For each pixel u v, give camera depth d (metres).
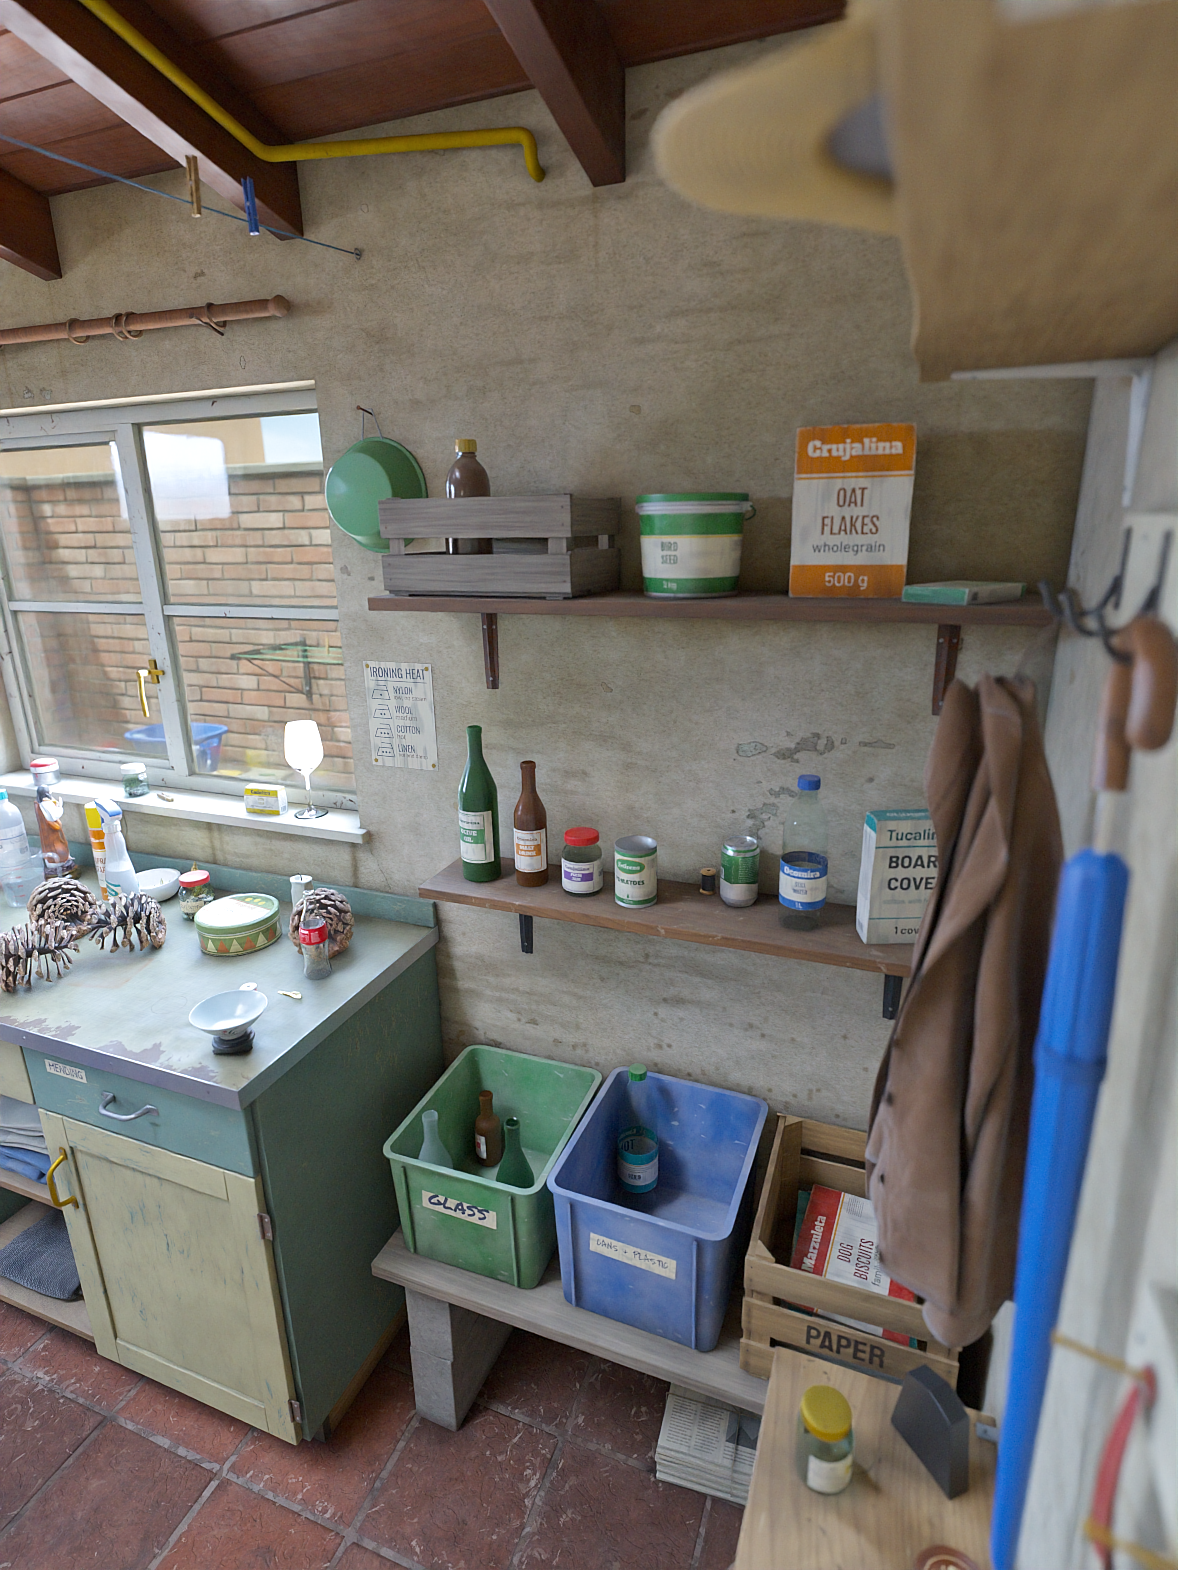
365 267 1.476
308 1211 1.500
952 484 1.237
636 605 1.219
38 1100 1.550
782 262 1.238
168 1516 1.534
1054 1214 0.650
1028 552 1.225
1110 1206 0.700
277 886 1.941
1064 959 0.623
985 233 0.458
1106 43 0.275
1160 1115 0.600
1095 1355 0.515
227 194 1.387
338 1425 1.684
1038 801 0.835
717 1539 1.483
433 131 1.370
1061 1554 0.747
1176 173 0.382
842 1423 0.976
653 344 1.336
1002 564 1.241
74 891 1.773
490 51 1.229
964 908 0.862
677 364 1.331
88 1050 1.405
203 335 1.635
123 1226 1.575
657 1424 1.674
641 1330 1.437
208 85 1.286
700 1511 1.526
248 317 1.538
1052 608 0.808
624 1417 1.688
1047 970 0.878
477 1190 1.475
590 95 1.139
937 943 0.883
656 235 1.291
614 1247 1.395
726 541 1.218
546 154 1.317
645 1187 1.658
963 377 0.898
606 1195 1.679
